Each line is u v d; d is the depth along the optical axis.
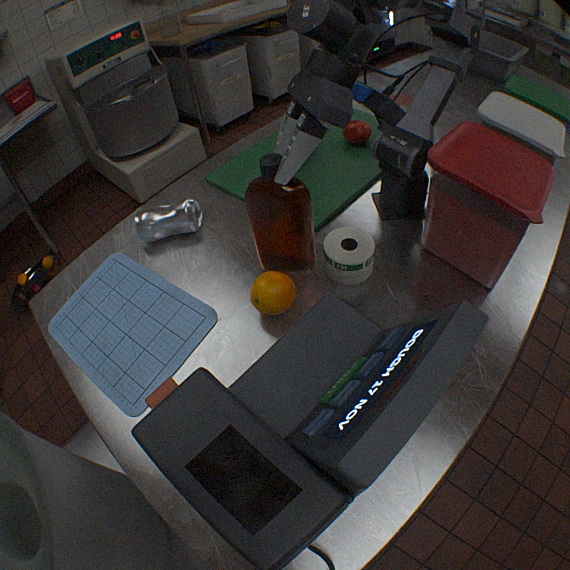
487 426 1.218
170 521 0.402
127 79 1.837
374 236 0.640
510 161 0.450
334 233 0.584
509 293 0.535
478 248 0.504
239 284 0.615
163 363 0.542
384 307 0.555
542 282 0.535
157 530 0.582
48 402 1.510
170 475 0.297
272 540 0.255
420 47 3.544
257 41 2.305
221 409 0.331
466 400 0.449
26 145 2.057
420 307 0.546
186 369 0.535
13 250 2.274
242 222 0.700
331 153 0.781
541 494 0.982
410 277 0.580
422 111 0.532
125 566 0.428
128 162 1.984
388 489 0.400
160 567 0.543
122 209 2.274
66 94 1.808
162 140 2.072
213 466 0.299
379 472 0.234
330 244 0.571
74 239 2.183
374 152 0.590
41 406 1.499
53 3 1.460
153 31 2.221
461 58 0.470
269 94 2.715
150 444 0.316
